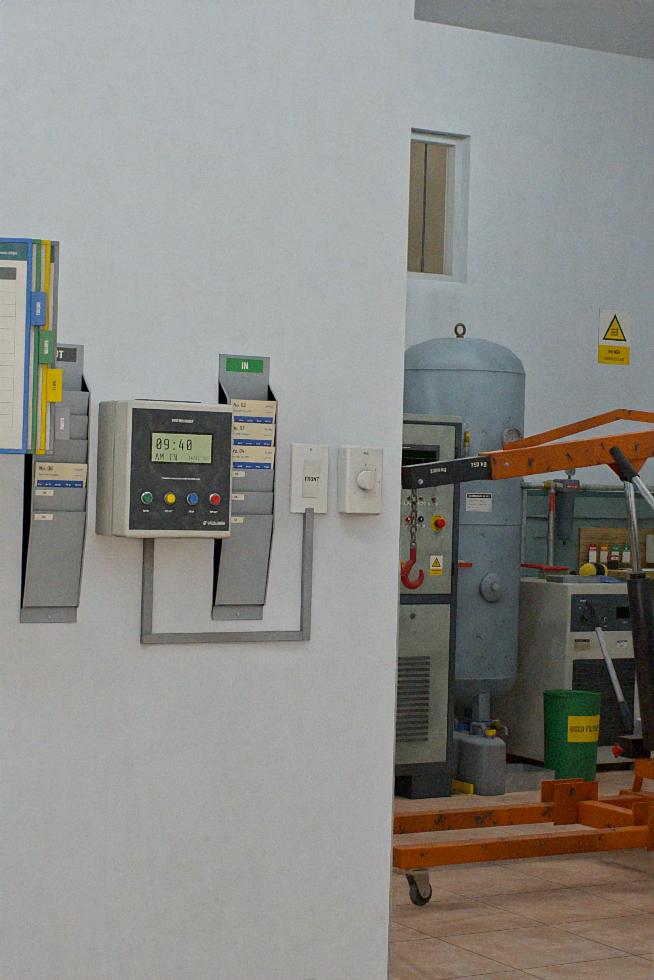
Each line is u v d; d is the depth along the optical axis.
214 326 3.267
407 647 8.036
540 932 5.738
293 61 3.335
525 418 9.532
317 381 3.370
